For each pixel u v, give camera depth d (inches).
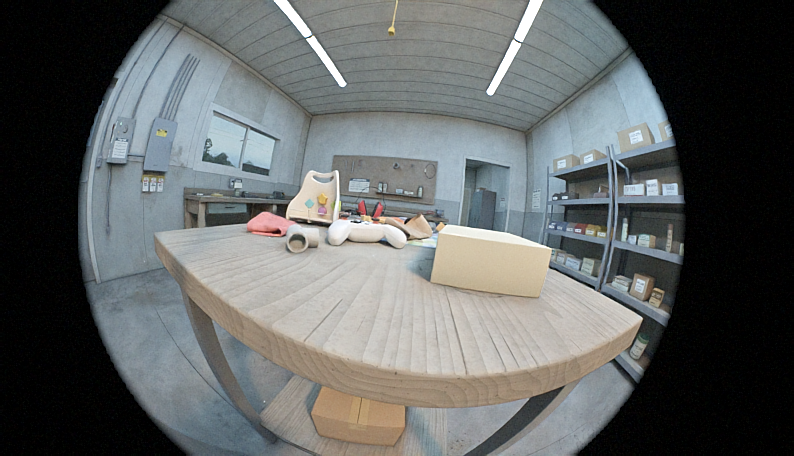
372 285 7.23
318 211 23.76
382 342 3.84
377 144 142.80
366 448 10.30
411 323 4.76
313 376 3.40
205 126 57.94
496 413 17.81
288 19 41.12
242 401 9.20
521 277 6.40
